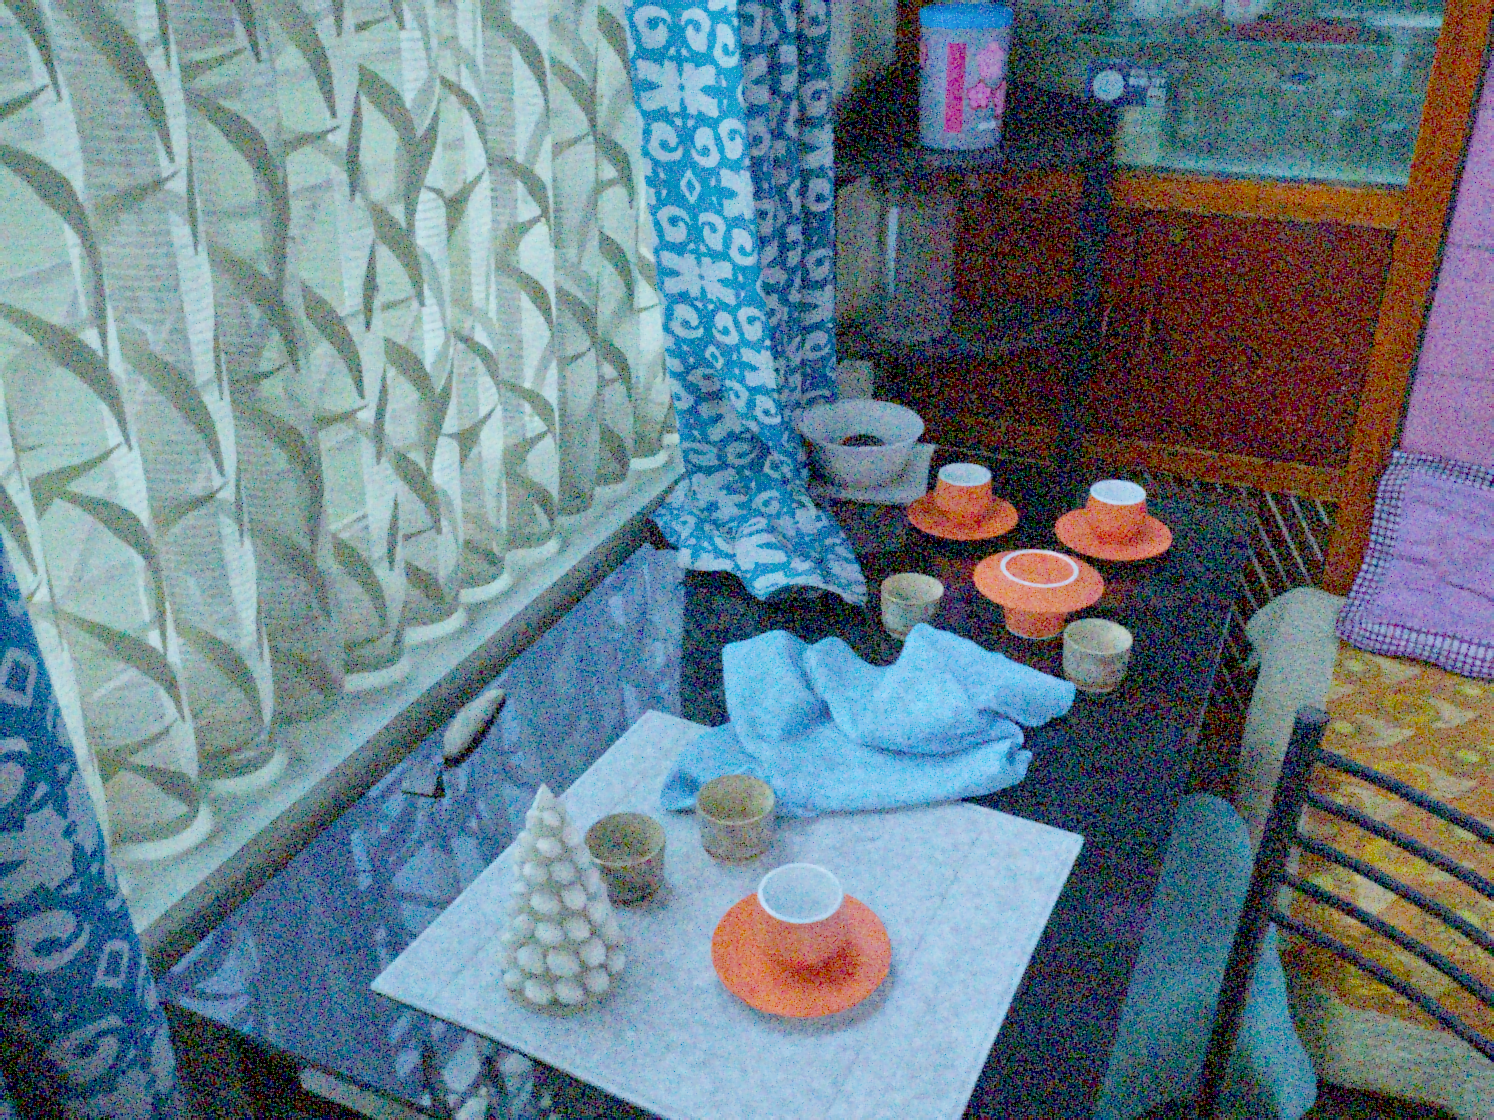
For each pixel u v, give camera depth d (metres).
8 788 0.697
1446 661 2.041
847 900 1.038
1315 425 2.177
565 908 0.944
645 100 1.381
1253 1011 1.376
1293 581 2.314
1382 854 1.678
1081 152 1.986
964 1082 0.904
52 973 0.752
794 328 1.647
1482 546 2.075
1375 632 2.103
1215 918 1.446
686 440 1.635
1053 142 2.028
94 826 0.765
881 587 1.413
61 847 0.734
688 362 1.552
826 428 1.813
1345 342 2.102
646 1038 0.942
